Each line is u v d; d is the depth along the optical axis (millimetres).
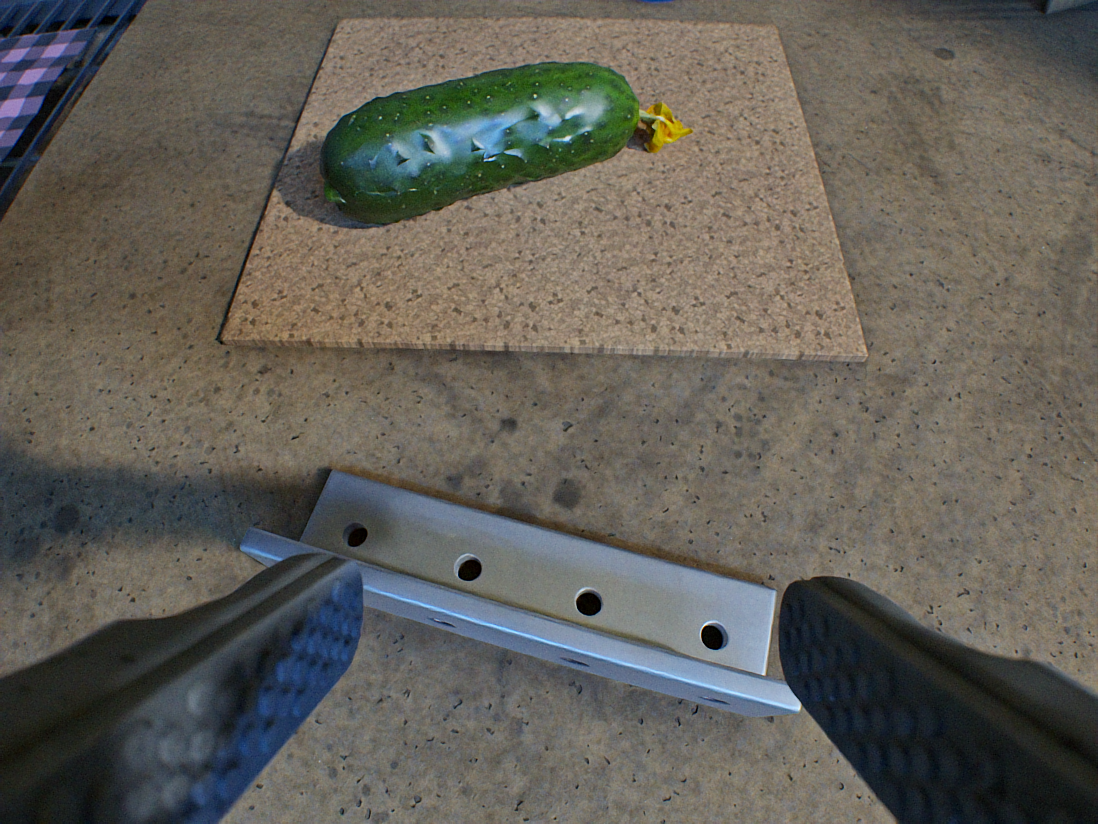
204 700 51
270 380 238
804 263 259
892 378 237
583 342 240
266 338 242
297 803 171
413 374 239
